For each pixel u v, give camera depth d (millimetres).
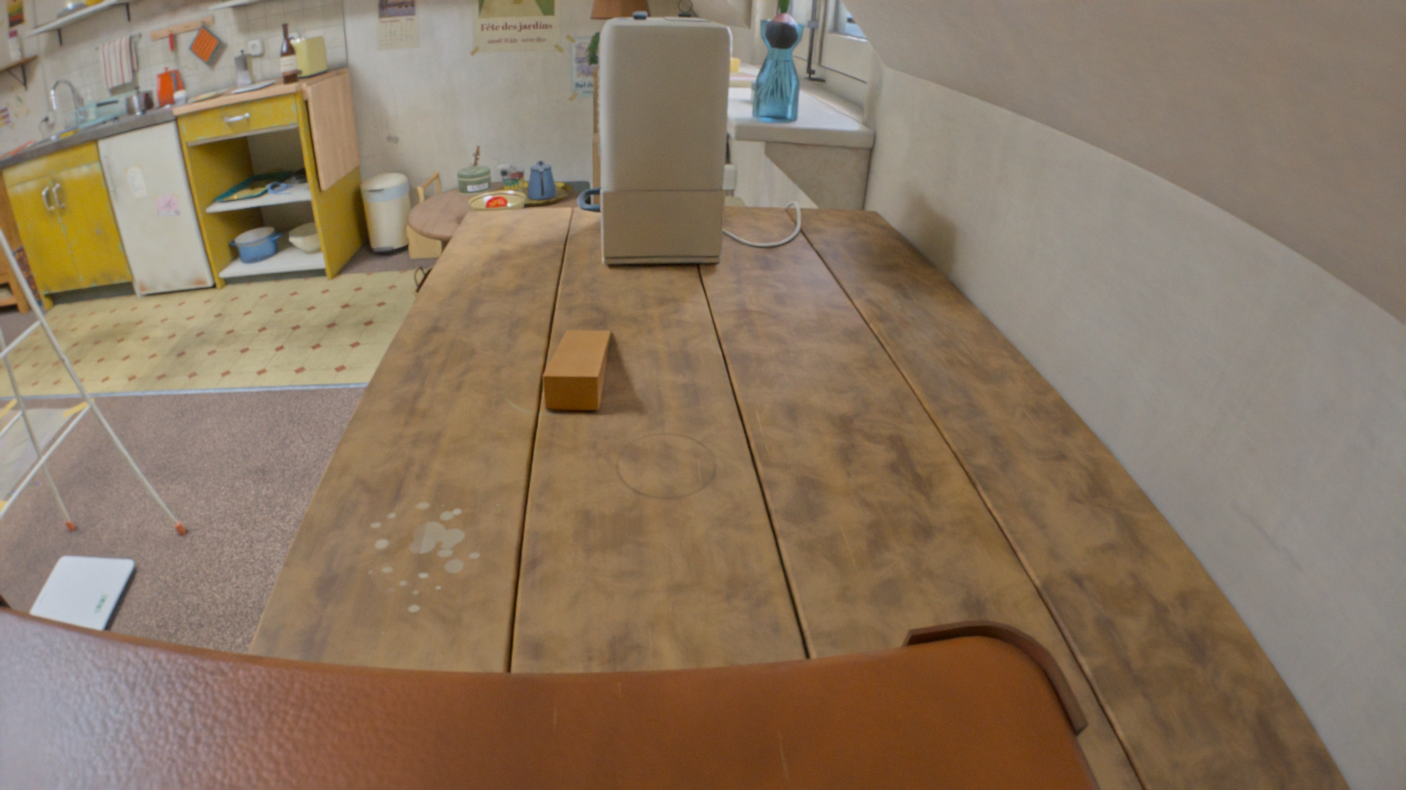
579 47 2718
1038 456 443
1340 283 241
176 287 2458
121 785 86
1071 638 306
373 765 107
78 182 2057
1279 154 239
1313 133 203
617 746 117
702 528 375
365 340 2167
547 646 300
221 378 1915
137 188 2155
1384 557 208
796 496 402
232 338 2149
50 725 90
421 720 117
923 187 771
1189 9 234
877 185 917
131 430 1632
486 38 2627
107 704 100
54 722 91
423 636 296
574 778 111
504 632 304
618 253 675
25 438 1516
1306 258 264
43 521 1242
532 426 449
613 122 597
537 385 492
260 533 1364
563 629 309
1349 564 231
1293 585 271
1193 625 305
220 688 113
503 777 109
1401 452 203
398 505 373
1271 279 292
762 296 642
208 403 1790
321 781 101
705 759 116
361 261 2783
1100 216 454
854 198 969
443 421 447
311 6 2365
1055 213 514
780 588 339
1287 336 283
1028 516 389
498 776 109
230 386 1878
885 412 483
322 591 311
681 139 614
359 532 351
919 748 118
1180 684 272
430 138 2852
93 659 109
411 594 318
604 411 468
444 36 2588
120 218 2207
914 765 114
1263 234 295
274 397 1844
